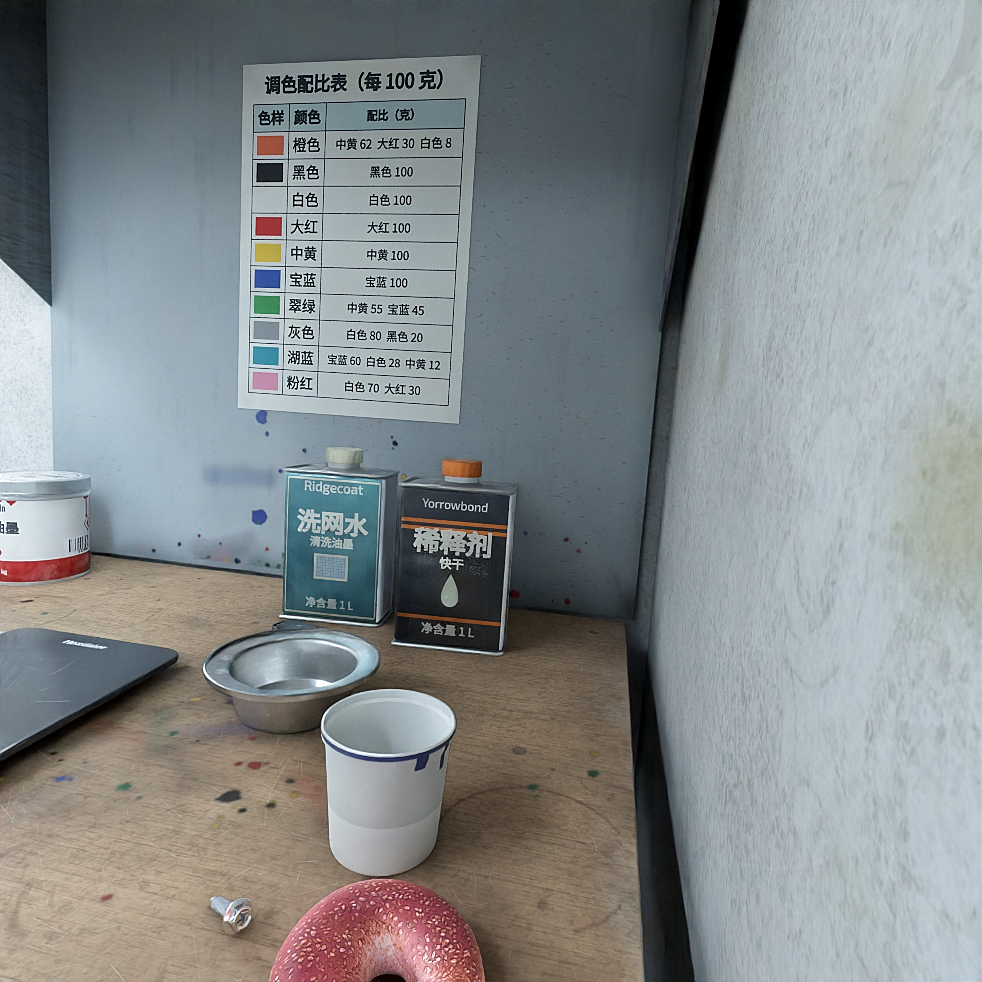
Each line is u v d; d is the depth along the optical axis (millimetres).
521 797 391
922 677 124
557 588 760
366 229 757
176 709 470
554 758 438
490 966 271
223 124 780
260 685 508
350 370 781
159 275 820
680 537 534
